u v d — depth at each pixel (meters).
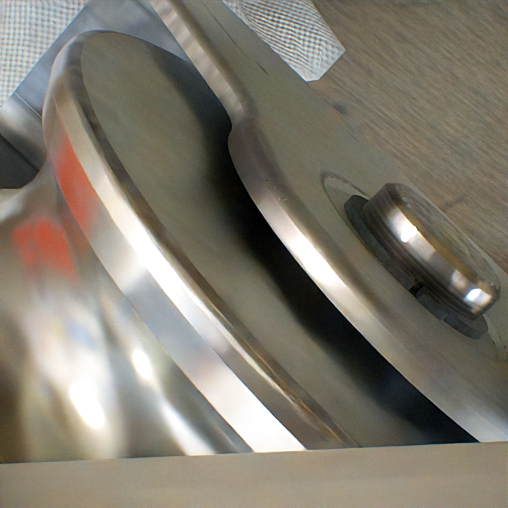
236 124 0.116
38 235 0.101
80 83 0.098
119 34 0.121
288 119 0.126
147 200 0.087
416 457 0.058
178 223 0.088
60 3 0.235
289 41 0.259
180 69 0.131
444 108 0.301
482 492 0.053
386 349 0.094
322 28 0.264
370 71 0.296
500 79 0.302
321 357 0.089
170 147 0.103
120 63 0.112
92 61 0.105
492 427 0.095
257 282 0.091
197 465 0.058
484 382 0.099
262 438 0.082
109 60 0.110
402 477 0.055
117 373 0.091
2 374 0.095
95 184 0.088
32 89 0.166
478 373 0.100
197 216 0.093
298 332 0.089
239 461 0.059
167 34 0.162
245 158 0.105
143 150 0.096
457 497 0.053
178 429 0.088
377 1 0.291
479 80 0.301
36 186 0.108
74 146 0.092
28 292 0.099
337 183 0.121
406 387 0.100
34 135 0.168
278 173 0.102
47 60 0.164
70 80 0.098
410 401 0.098
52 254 0.098
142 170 0.092
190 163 0.104
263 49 0.152
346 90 0.296
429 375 0.094
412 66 0.297
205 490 0.054
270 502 0.053
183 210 0.092
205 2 0.146
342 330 0.099
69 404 0.092
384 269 0.104
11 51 0.236
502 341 0.120
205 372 0.082
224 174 0.109
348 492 0.054
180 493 0.054
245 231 0.100
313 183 0.110
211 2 0.149
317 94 0.157
